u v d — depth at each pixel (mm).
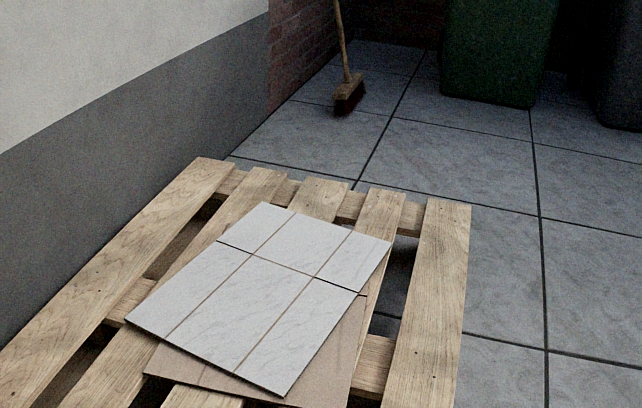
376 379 935
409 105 2439
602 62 2378
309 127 2180
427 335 1003
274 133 2119
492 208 1688
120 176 1331
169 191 1430
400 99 2507
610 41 2256
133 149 1364
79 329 976
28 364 889
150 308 1017
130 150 1351
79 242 1218
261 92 2127
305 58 2582
